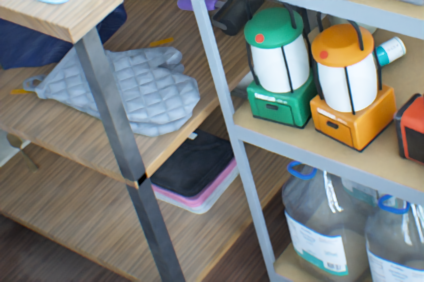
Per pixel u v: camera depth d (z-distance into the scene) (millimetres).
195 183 2010
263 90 1695
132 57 1884
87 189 2137
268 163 2095
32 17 1514
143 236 2002
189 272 1908
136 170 1689
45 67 1989
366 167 1601
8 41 2062
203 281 2066
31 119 1871
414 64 1771
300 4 1456
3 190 2183
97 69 1563
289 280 1938
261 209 2019
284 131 1702
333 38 1576
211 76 1869
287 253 1990
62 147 1794
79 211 2090
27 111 1892
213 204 2034
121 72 1855
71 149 1785
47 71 1977
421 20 1330
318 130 1682
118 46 1997
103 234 2027
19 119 1878
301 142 1674
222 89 1698
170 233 1995
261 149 2131
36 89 1864
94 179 2157
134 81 1828
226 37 1952
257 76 1726
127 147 1658
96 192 2125
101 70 1571
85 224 2058
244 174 1812
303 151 1662
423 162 1566
